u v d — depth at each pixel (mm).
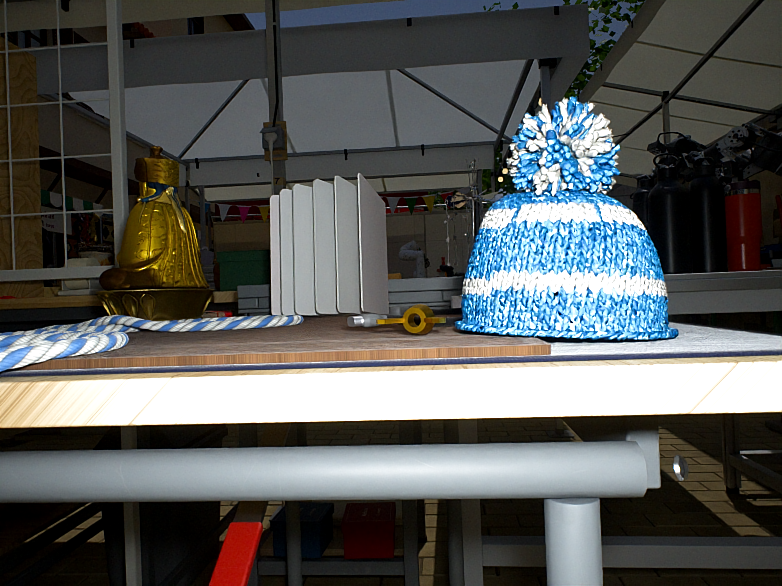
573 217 264
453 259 7382
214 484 259
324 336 334
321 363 229
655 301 268
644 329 264
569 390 200
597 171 275
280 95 1902
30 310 1124
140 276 582
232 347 274
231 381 210
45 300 1082
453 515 926
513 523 1762
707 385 196
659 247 1337
